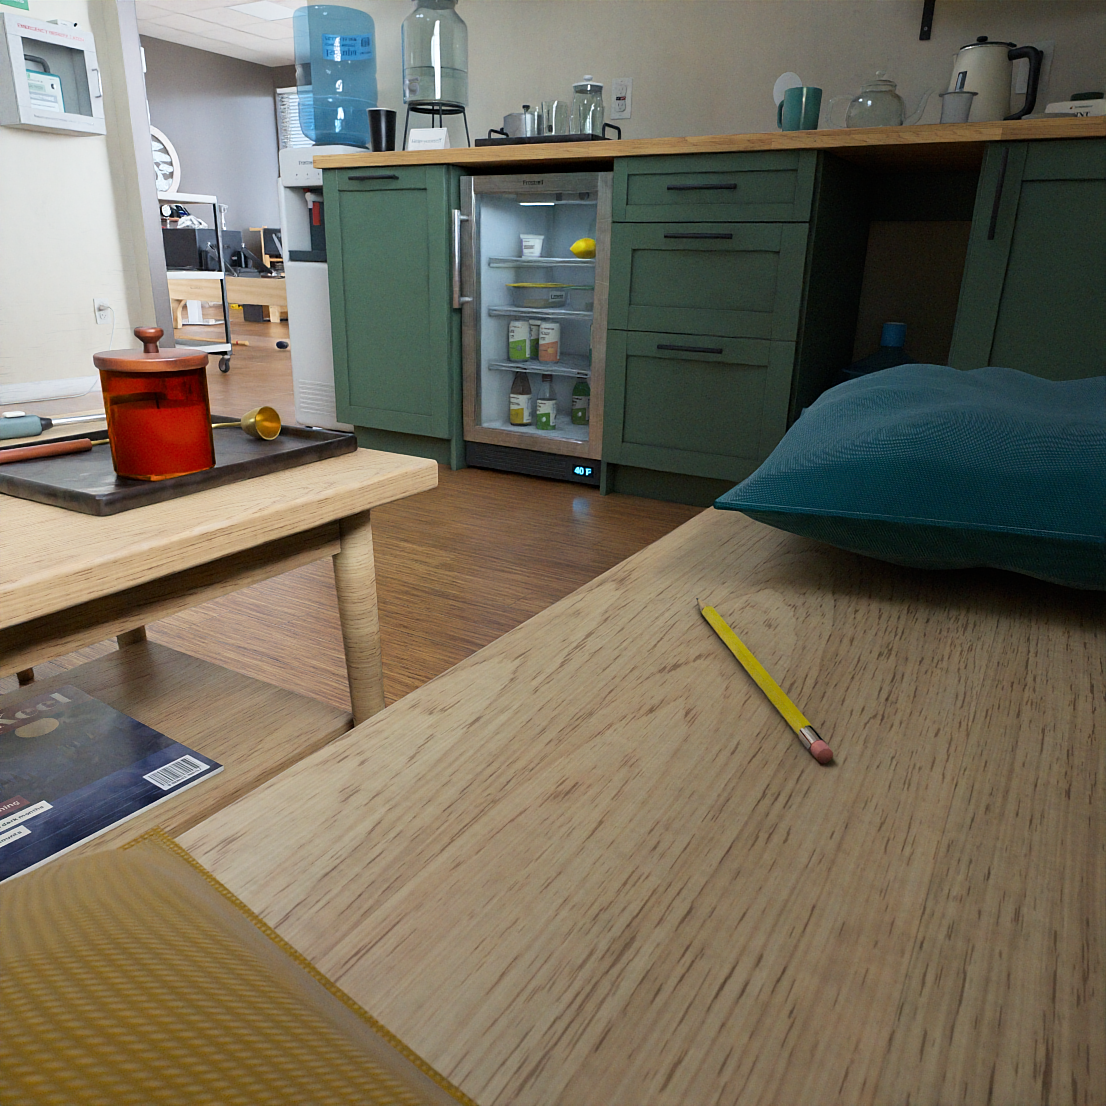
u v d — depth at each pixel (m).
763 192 1.975
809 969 0.237
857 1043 0.215
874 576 0.540
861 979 0.234
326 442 0.808
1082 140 1.649
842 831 0.295
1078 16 2.072
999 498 0.461
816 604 0.493
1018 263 1.762
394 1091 0.114
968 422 0.494
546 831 0.292
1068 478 0.452
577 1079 0.204
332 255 2.656
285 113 11.235
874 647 0.439
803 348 2.052
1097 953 0.245
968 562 0.491
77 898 0.139
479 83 2.911
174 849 0.201
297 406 3.204
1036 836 0.295
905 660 0.425
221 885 0.190
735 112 2.524
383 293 2.606
